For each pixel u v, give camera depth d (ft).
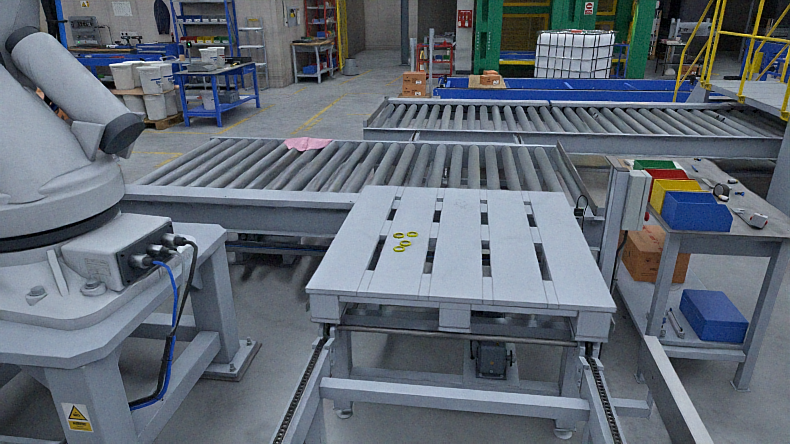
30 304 5.924
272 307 10.851
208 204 11.128
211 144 15.550
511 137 16.711
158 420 7.062
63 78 6.452
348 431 7.727
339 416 7.978
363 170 12.957
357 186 12.012
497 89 27.651
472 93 27.811
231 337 9.019
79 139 6.510
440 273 6.835
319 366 6.009
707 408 8.107
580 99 27.212
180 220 11.372
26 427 7.844
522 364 9.110
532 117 18.829
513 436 7.617
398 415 8.017
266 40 36.466
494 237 7.849
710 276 11.922
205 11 36.246
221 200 10.864
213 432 7.727
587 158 20.703
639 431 7.688
